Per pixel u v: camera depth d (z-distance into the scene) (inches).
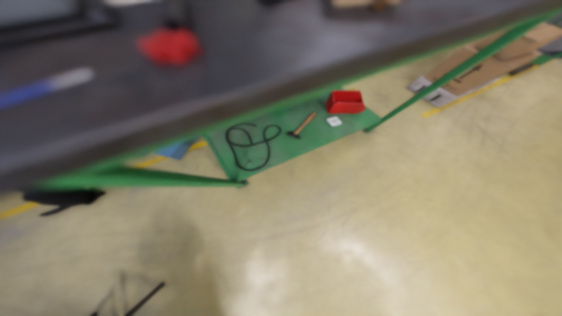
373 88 52.92
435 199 35.80
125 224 33.46
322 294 28.07
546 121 46.24
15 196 36.26
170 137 5.63
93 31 6.72
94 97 4.88
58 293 28.19
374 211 34.61
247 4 7.92
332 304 27.44
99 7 7.13
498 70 34.96
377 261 30.34
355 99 38.35
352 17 7.27
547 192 36.50
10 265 30.13
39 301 27.69
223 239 32.12
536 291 28.22
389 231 32.76
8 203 35.53
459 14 7.39
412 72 56.79
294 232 32.70
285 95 6.29
